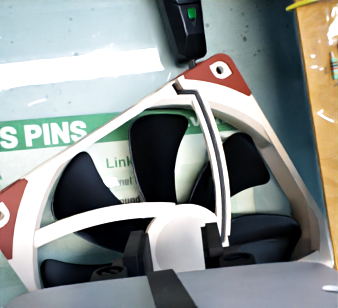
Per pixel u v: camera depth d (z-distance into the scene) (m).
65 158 0.273
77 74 0.311
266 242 0.320
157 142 0.304
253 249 0.320
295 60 0.350
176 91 0.294
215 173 0.296
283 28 0.348
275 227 0.317
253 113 0.303
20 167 0.301
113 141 0.316
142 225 0.297
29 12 0.304
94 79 0.314
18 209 0.266
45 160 0.305
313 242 0.315
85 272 0.294
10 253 0.264
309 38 0.258
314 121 0.259
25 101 0.303
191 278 0.167
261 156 0.343
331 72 0.262
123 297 0.156
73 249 0.309
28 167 0.302
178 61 0.308
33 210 0.269
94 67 0.314
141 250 0.228
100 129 0.279
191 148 0.329
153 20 0.324
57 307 0.157
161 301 0.133
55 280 0.290
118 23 0.318
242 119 0.304
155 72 0.324
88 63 0.313
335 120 0.262
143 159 0.295
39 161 0.304
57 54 0.308
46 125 0.305
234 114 0.303
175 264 0.289
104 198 0.297
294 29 0.351
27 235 0.268
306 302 0.140
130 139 0.290
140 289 0.161
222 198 0.297
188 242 0.291
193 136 0.330
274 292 0.147
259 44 0.343
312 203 0.312
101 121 0.314
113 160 0.316
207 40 0.334
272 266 0.173
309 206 0.315
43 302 0.165
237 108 0.300
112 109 0.317
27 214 0.268
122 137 0.317
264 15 0.345
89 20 0.314
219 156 0.298
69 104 0.310
